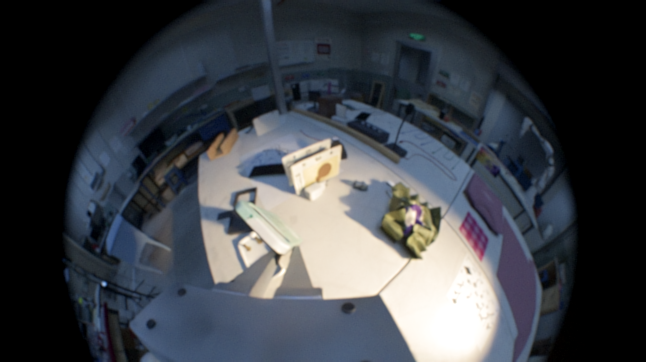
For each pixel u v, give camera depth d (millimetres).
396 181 458
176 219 1440
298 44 1145
